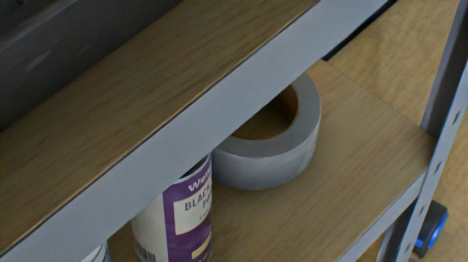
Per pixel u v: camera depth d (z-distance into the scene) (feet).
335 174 2.525
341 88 2.717
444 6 4.773
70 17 1.063
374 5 1.470
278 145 2.382
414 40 4.618
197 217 2.095
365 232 2.417
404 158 2.564
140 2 1.172
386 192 2.492
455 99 2.279
